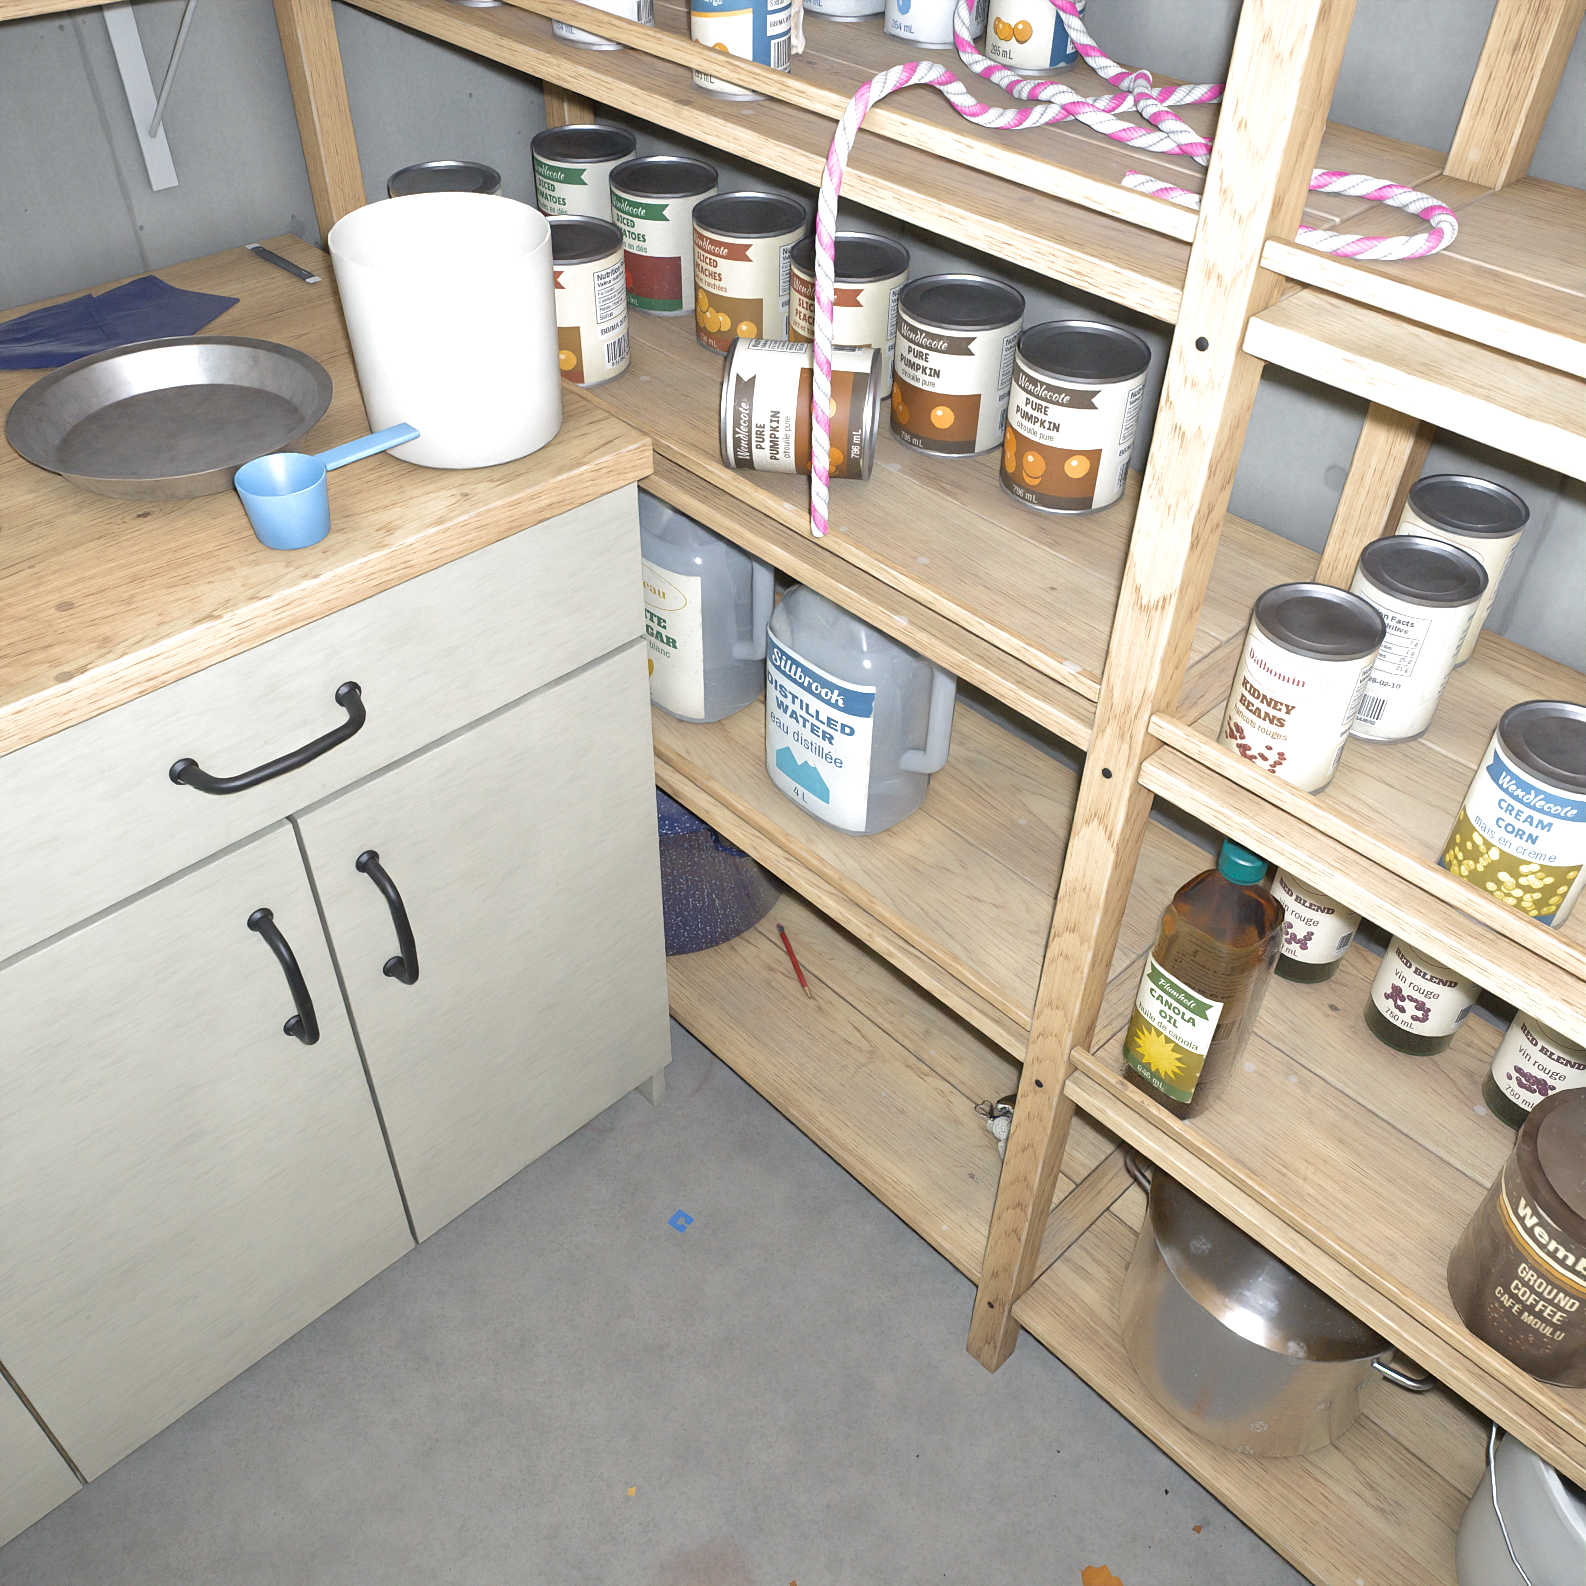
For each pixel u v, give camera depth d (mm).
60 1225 1131
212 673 976
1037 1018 1149
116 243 1309
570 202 1446
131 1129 1132
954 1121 1567
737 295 1323
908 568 1104
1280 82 669
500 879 1294
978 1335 1481
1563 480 979
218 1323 1329
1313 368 727
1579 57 861
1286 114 674
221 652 948
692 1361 1506
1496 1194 974
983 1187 1507
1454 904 810
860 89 844
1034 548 1129
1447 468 1033
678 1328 1533
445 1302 1549
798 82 885
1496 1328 987
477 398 1043
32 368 1181
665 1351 1513
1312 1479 1293
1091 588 1089
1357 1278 1043
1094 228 824
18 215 1242
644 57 1051
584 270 1243
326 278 1334
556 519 1125
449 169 1393
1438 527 955
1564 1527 1041
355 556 992
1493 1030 1216
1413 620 894
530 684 1196
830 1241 1612
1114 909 1050
